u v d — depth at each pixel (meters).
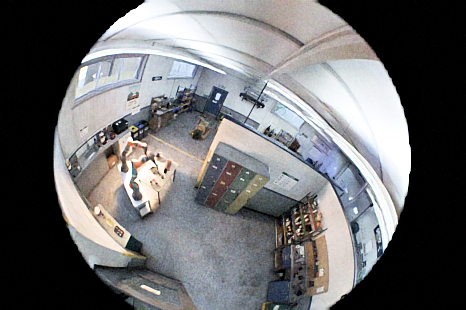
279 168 2.704
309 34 0.310
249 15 0.382
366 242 2.052
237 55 2.094
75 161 0.814
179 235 2.244
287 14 0.211
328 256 1.327
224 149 2.388
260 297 1.359
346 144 1.044
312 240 2.006
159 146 4.036
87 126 1.099
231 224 3.098
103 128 1.798
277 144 2.382
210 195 2.891
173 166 2.819
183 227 2.453
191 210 2.919
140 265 1.019
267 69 2.233
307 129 7.377
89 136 1.280
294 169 2.655
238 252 2.472
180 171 3.716
